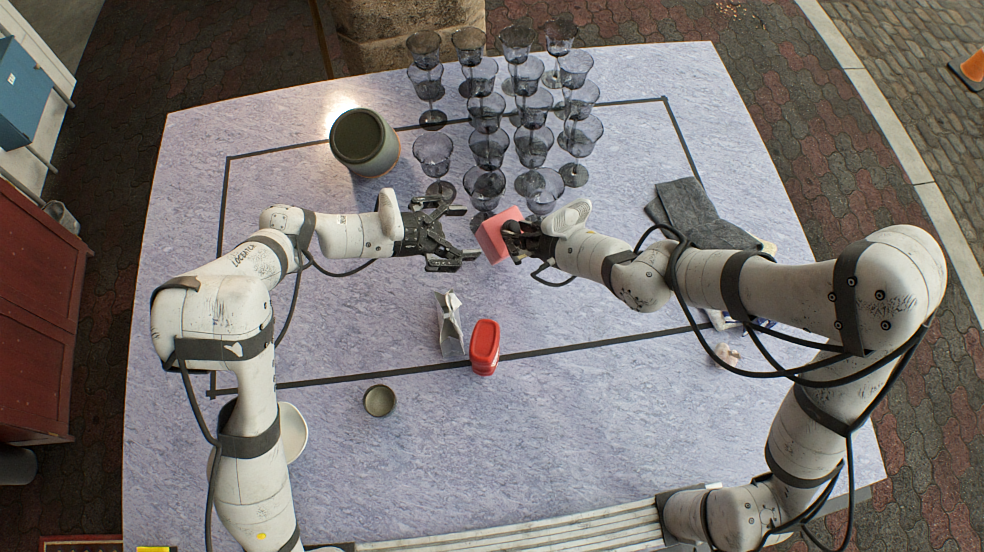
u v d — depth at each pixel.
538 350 1.093
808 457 0.495
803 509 0.583
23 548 1.576
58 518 1.633
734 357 1.041
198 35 2.725
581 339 1.101
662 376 1.063
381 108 1.377
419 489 0.978
